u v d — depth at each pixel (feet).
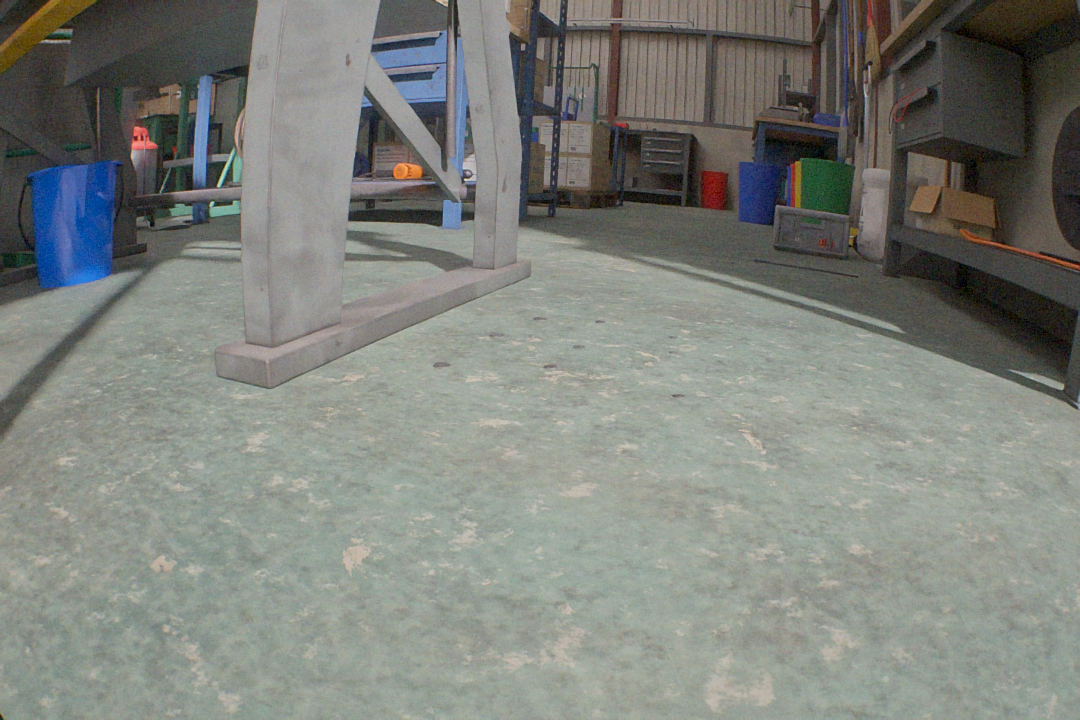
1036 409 1.806
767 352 2.395
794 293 3.950
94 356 1.814
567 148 13.844
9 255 4.210
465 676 0.711
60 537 0.793
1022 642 0.671
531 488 1.242
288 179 1.682
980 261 3.176
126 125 4.990
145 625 0.666
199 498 1.046
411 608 0.840
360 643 0.747
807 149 17.420
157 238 6.191
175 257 4.462
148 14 2.819
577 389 1.852
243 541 0.938
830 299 3.845
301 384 1.736
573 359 2.154
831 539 1.059
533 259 4.667
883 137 9.655
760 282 4.311
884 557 0.984
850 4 10.786
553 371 2.009
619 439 1.508
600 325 2.673
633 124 23.763
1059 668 0.578
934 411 1.774
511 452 1.403
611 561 1.001
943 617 0.785
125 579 0.751
